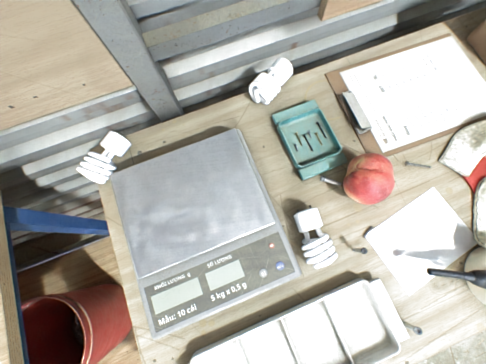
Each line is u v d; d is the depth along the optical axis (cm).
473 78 51.3
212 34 39.2
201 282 37.1
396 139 47.9
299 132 48.3
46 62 31.3
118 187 39.7
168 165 40.6
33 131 51.1
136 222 38.2
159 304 36.3
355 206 44.9
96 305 78.7
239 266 37.6
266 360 38.2
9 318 40.4
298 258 42.6
